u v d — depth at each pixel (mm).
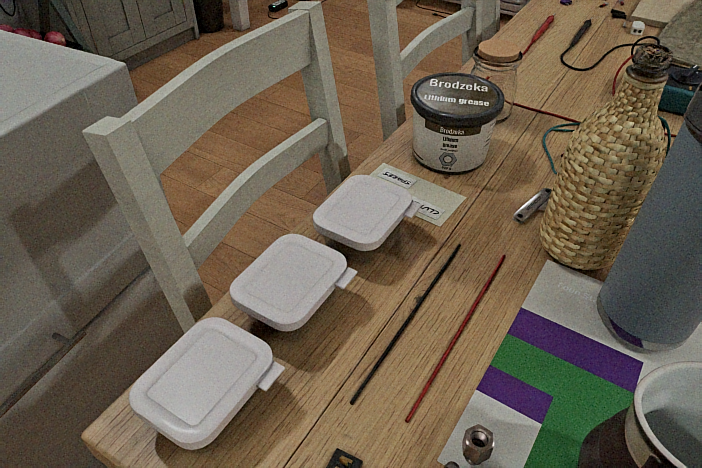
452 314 502
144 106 559
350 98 2283
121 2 2280
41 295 841
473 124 604
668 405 326
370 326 492
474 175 657
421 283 530
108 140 517
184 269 640
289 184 1855
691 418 329
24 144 730
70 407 975
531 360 466
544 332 487
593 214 487
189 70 617
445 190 635
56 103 757
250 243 1644
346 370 458
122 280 989
